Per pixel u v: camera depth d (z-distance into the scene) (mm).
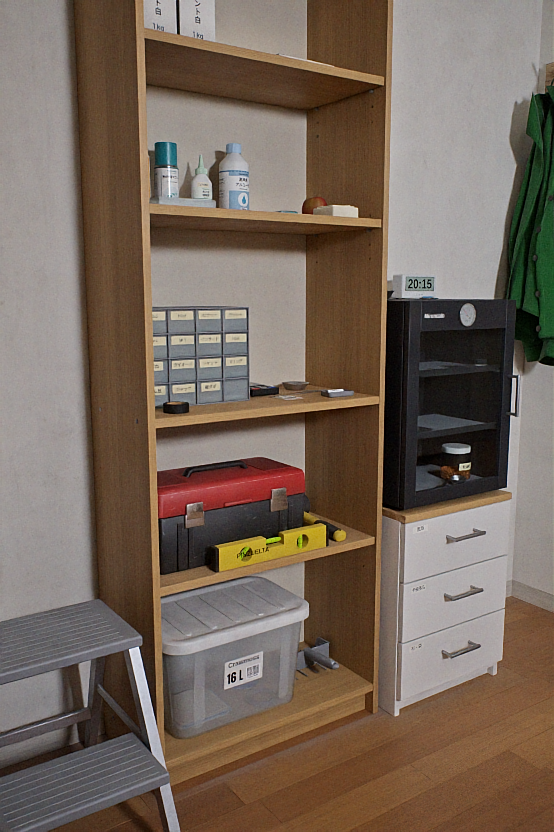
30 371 1611
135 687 1451
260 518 1703
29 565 1668
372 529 1843
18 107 1526
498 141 2308
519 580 2618
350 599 1941
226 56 1457
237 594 1859
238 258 1848
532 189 2275
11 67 1508
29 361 1607
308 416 2015
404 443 1783
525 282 2302
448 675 1965
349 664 1971
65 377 1656
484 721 1878
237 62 1495
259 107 1823
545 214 2239
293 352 1978
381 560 1882
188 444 1841
